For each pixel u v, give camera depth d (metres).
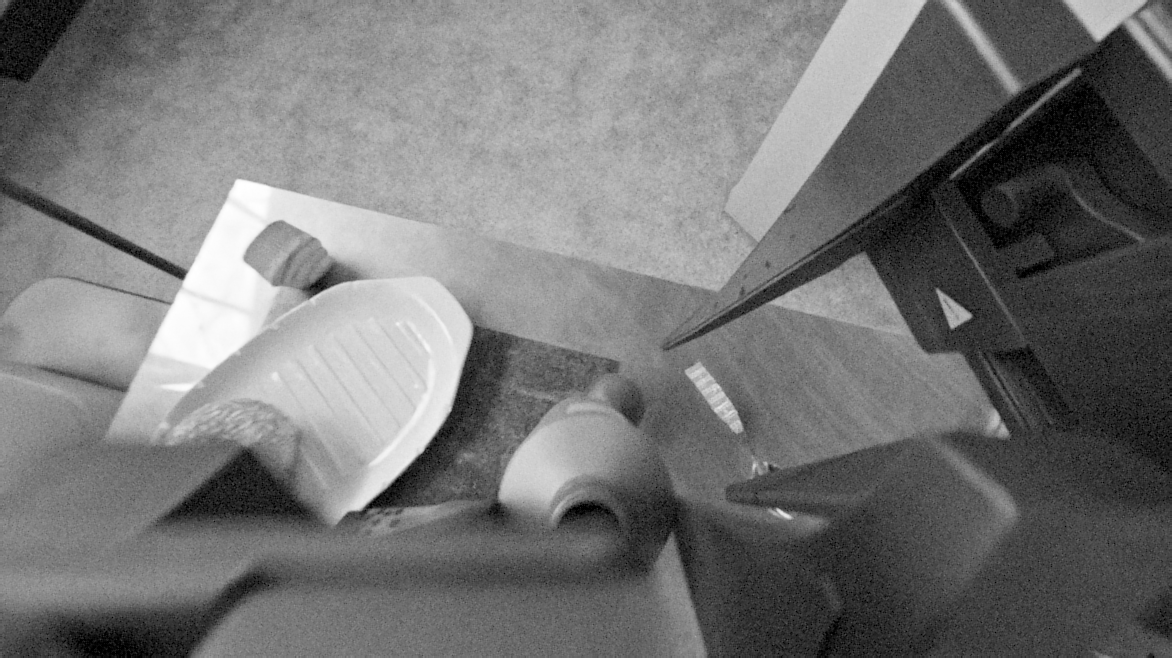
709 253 1.383
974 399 0.379
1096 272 0.067
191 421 0.310
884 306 1.329
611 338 0.398
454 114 1.532
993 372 0.118
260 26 1.647
